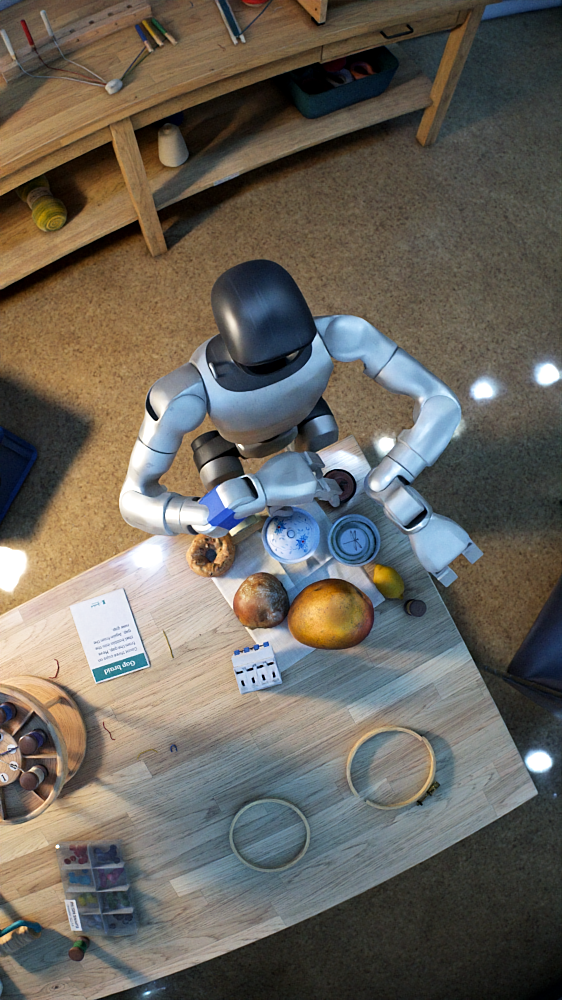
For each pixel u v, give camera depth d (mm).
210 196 2100
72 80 1309
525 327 2025
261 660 974
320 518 1083
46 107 1299
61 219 1786
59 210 1756
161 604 1068
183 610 1066
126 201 1842
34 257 1821
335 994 1742
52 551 1943
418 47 2199
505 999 1723
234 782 1027
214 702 1046
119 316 2042
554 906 1769
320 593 969
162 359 2020
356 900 1789
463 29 1515
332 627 948
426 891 1789
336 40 1357
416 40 2205
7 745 878
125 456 1980
